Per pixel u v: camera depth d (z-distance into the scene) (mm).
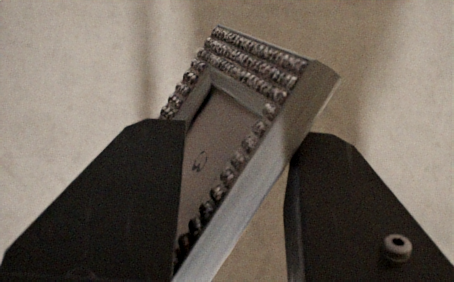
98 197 206
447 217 521
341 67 518
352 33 518
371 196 216
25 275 172
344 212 209
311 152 230
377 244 200
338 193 216
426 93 520
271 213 518
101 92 514
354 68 519
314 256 194
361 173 224
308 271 191
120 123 514
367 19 519
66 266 185
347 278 189
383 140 520
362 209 211
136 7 514
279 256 518
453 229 521
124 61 514
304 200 212
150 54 515
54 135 513
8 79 512
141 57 515
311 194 214
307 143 234
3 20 512
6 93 512
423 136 520
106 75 514
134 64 514
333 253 196
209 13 516
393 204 214
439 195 521
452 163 521
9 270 182
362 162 229
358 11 519
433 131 521
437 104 521
